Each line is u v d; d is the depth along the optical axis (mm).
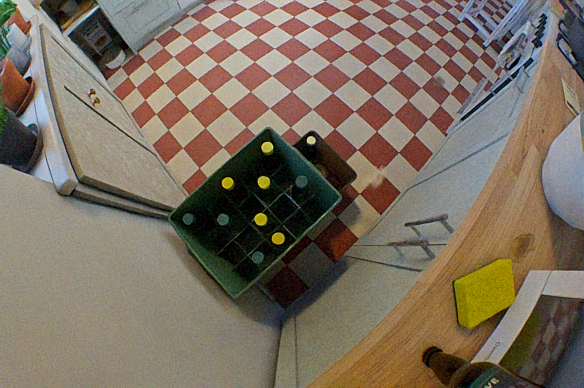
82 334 180
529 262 282
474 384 137
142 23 1297
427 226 518
